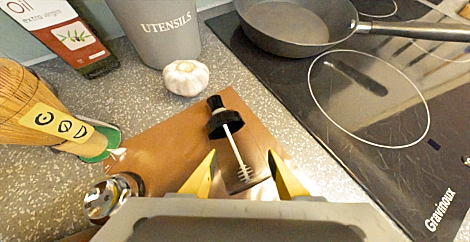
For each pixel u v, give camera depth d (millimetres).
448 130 241
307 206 68
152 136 211
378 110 250
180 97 243
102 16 261
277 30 320
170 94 245
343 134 226
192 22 223
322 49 260
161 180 187
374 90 269
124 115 223
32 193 173
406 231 176
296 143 221
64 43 190
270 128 229
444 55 326
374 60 304
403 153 218
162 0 172
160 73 263
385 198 190
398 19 379
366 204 68
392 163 211
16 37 223
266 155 209
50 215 165
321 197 89
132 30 200
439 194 196
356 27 264
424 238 173
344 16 307
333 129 228
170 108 233
